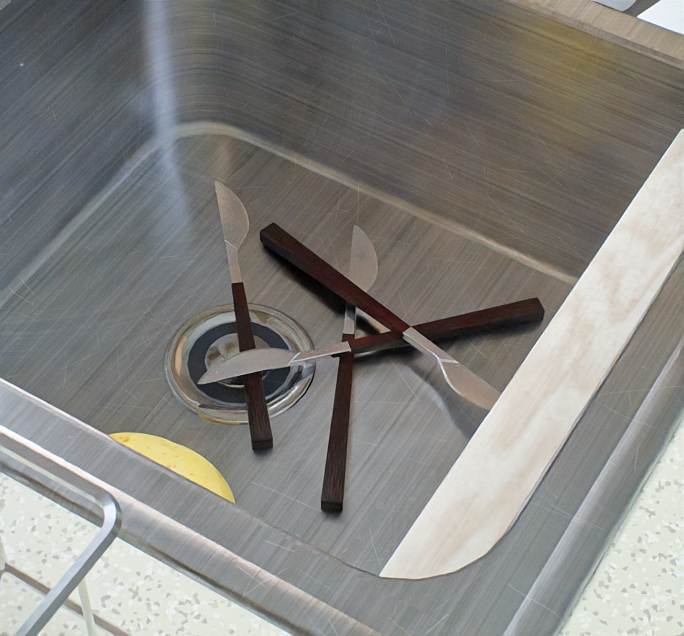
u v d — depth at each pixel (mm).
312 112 1018
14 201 948
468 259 994
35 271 985
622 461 675
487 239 1002
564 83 893
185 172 1041
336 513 873
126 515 655
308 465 893
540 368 760
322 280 968
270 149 1055
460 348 948
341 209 1021
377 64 961
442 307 969
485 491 714
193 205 1022
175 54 1026
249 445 901
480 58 914
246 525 654
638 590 639
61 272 984
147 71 1021
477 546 696
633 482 668
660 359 712
